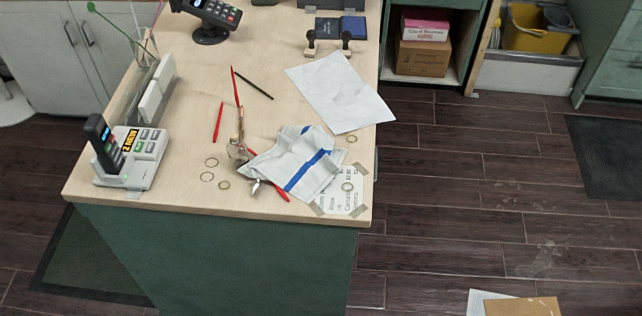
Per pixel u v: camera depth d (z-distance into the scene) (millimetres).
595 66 2256
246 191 1002
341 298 1315
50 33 1878
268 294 1339
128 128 1066
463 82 2542
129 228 1093
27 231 1953
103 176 971
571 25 2441
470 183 2147
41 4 1764
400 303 1780
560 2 2653
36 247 1905
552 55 2341
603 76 2272
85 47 1932
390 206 2065
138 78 1230
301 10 1433
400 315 1749
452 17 2705
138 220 1057
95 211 1044
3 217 1995
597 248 1929
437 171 2190
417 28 2281
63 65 2021
